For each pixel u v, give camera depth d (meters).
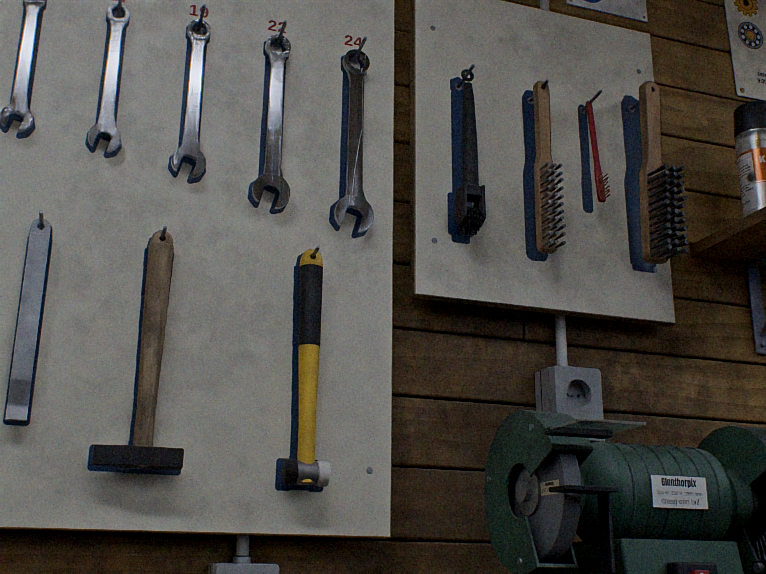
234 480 1.098
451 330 1.304
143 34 1.223
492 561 1.226
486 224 1.316
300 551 1.147
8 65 1.150
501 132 1.370
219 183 1.199
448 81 1.364
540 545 0.971
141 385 1.061
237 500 1.093
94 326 1.095
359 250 1.238
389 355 1.210
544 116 1.355
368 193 1.267
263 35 1.283
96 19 1.207
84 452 1.052
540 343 1.346
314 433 1.111
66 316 1.088
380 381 1.195
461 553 1.215
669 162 1.522
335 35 1.322
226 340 1.143
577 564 0.962
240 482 1.100
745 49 1.652
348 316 1.206
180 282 1.145
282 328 1.172
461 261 1.285
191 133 1.185
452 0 1.409
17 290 1.078
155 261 1.107
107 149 1.140
